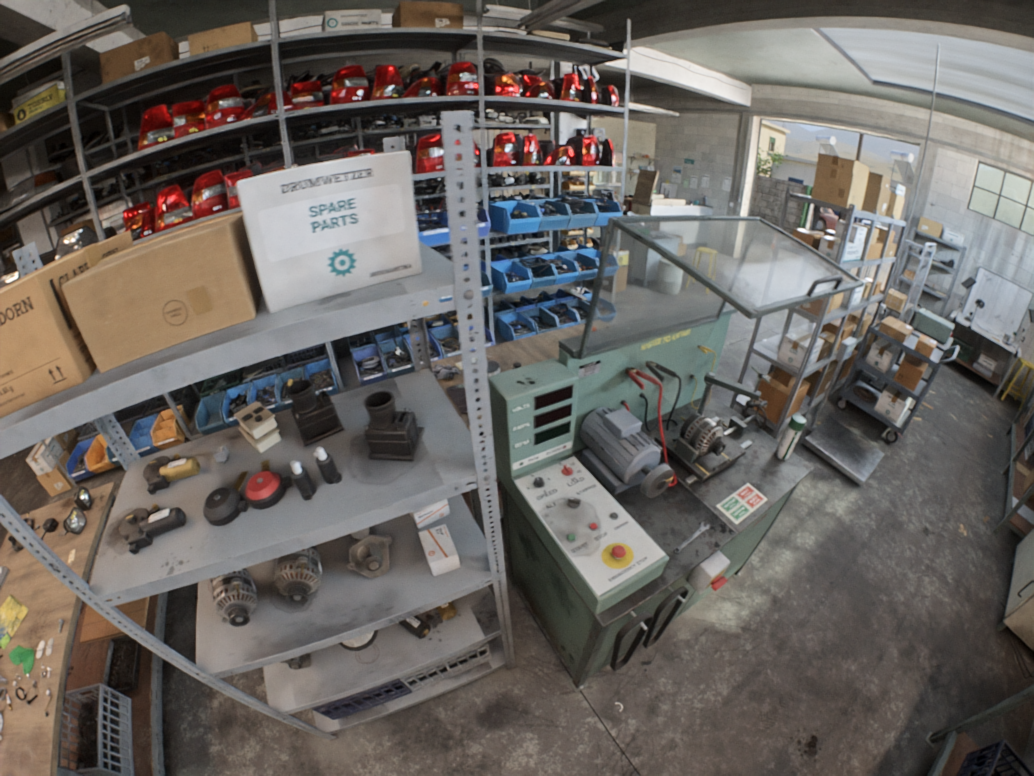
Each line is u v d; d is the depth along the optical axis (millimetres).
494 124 3983
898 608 1491
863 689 1199
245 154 2901
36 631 640
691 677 1444
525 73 3882
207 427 2634
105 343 354
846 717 1117
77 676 927
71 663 964
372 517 678
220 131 1775
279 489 672
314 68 4554
